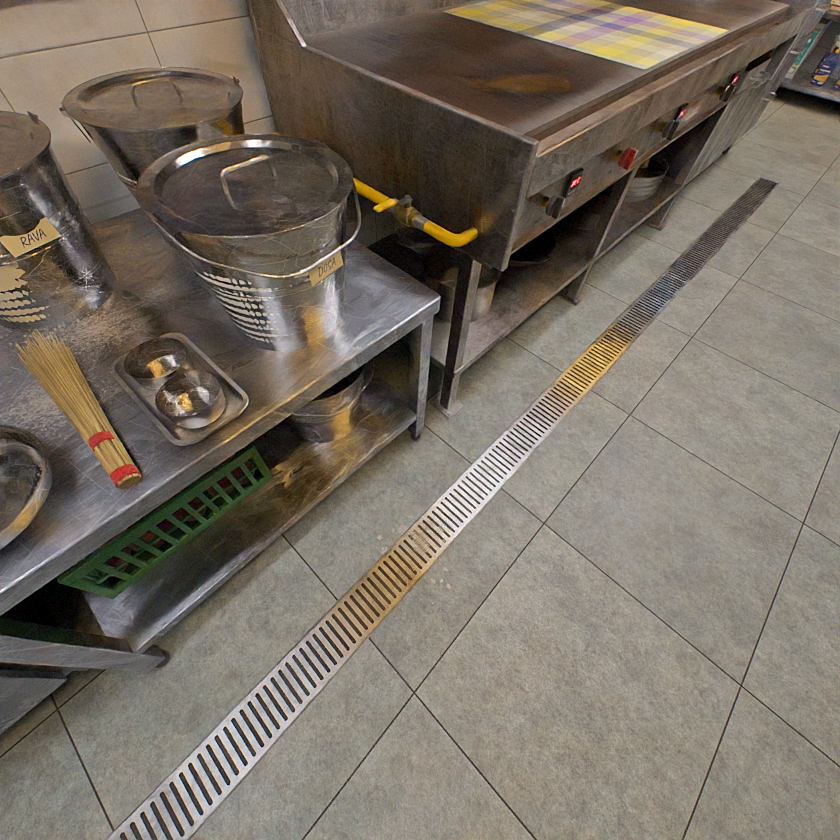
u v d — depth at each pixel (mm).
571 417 1432
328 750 889
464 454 1325
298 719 917
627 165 1051
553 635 1034
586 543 1173
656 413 1459
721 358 1635
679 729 939
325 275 625
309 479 1058
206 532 969
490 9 1267
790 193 2463
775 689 993
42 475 511
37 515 544
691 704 967
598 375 1550
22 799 826
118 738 887
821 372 1613
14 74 762
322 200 576
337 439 1130
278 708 926
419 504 1218
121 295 797
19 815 813
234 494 1018
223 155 637
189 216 536
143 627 852
